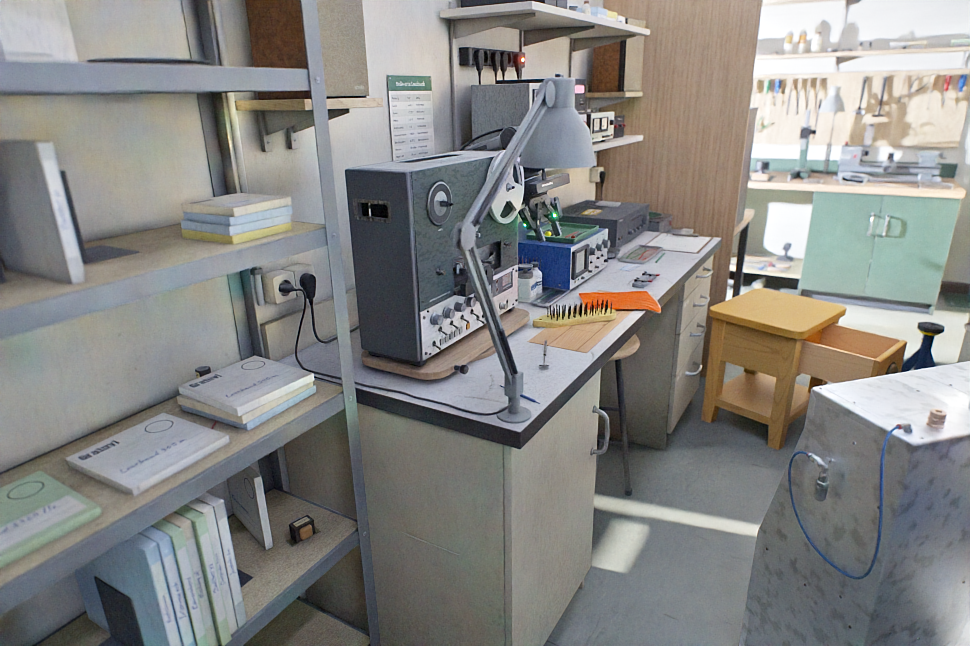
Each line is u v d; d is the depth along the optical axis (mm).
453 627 1491
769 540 1457
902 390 1254
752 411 2647
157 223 1235
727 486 2367
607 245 2178
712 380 2754
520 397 1328
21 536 876
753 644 1560
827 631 1312
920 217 3926
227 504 1500
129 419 1227
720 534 2112
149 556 989
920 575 1200
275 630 1616
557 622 1774
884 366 2321
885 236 4052
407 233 1284
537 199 1709
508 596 1365
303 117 1337
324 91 1134
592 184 3204
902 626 1241
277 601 1248
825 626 1316
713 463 2514
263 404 1199
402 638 1610
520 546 1355
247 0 1242
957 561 1220
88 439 1158
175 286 946
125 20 1122
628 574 1946
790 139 4722
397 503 1454
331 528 1450
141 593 1041
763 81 4694
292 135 1471
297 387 1263
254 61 1282
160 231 1192
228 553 1128
